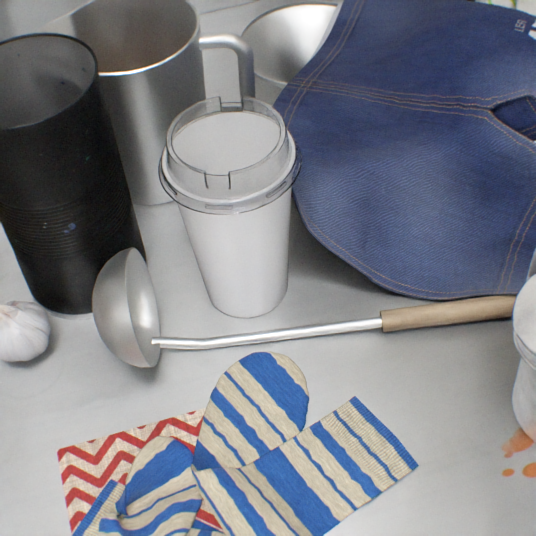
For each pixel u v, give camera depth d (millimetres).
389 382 652
